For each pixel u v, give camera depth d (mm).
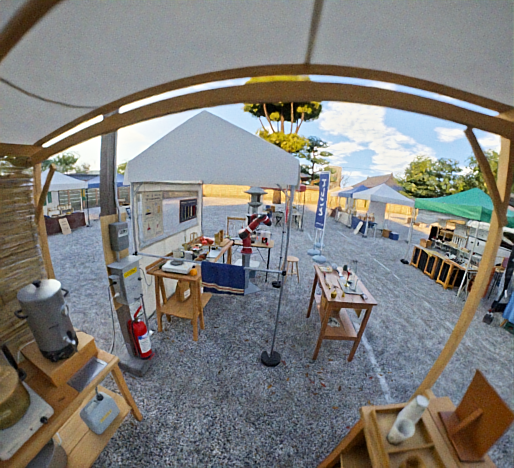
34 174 768
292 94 472
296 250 5920
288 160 1392
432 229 4651
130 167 1630
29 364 673
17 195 674
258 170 1446
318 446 1001
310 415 1270
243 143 1414
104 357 913
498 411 256
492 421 263
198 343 2091
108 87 476
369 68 445
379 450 414
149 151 1558
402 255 5944
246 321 2593
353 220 10312
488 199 2813
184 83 563
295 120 26252
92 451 647
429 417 475
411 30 220
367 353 1918
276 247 6124
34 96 361
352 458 617
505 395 861
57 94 403
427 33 212
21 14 132
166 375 1602
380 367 1684
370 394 1384
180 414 1233
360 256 5637
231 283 1731
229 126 1398
